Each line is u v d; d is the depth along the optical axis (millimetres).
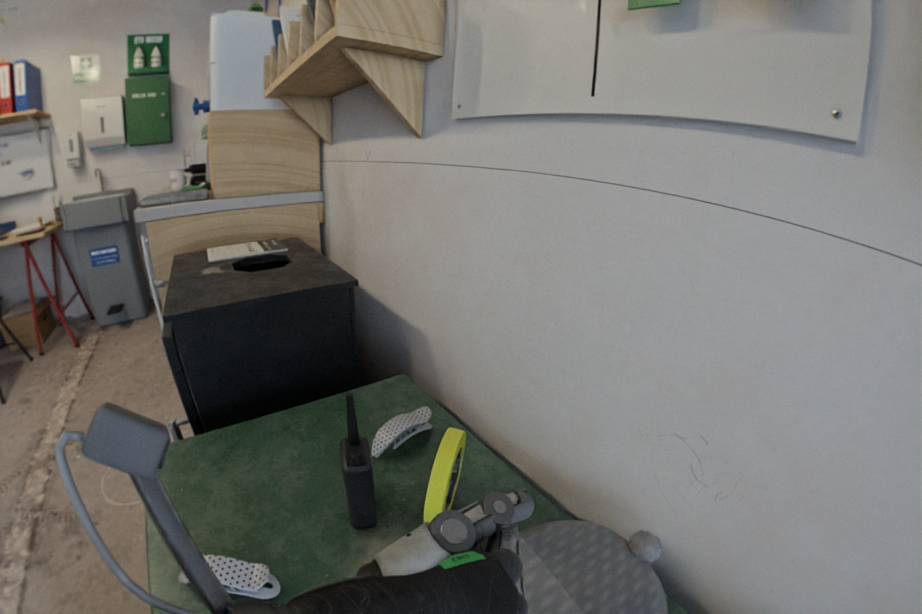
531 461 596
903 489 169
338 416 608
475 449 555
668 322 363
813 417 243
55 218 1708
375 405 643
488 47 460
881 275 182
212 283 673
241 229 1051
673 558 385
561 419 524
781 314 262
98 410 84
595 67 344
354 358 803
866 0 124
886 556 174
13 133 1394
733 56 229
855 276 201
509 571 140
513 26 415
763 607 278
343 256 1126
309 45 594
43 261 1806
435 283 730
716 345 321
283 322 673
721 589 326
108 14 1482
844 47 153
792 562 256
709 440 338
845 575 205
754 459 296
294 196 1112
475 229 599
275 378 703
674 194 327
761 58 210
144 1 1582
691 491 361
